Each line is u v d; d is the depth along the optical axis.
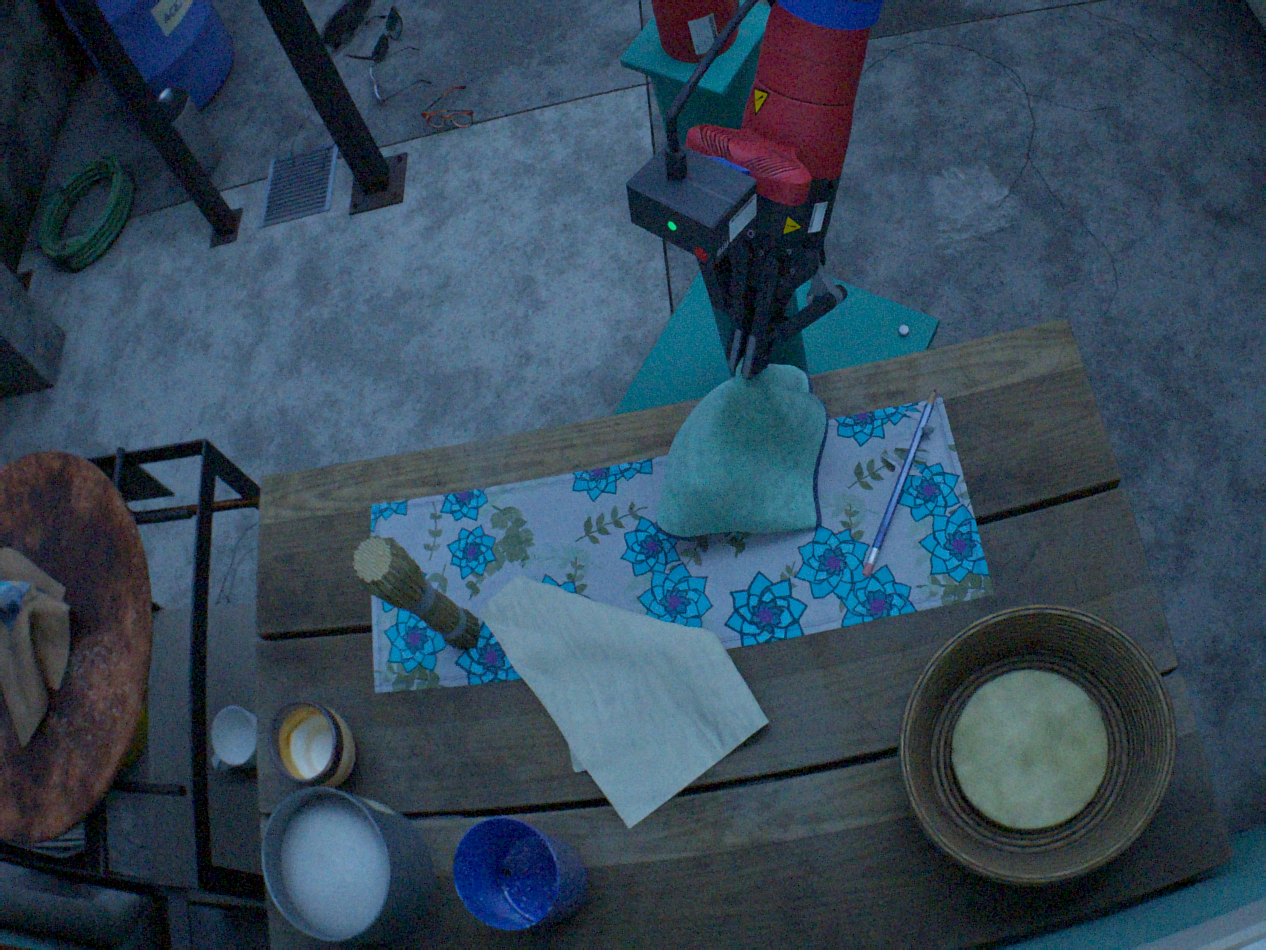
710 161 0.607
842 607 0.791
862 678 0.757
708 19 1.074
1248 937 0.333
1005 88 2.148
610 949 0.636
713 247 0.582
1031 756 0.698
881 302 1.855
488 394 1.808
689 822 0.696
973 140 2.072
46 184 2.241
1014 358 0.910
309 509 0.858
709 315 1.863
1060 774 0.688
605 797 0.710
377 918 0.575
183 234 2.086
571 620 0.780
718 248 0.586
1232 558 1.540
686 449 0.808
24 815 0.675
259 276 1.998
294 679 0.762
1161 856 0.651
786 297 0.750
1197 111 2.083
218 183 2.168
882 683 0.754
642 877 0.671
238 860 1.129
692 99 1.134
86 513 0.890
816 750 0.726
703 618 0.792
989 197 1.988
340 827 0.635
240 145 2.234
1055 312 1.833
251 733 1.243
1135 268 1.873
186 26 2.173
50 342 1.866
